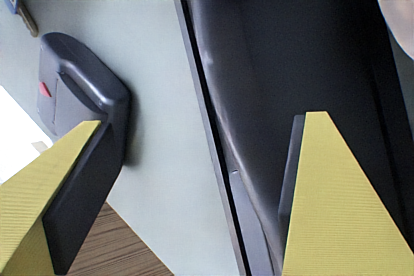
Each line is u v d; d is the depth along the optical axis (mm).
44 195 125
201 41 243
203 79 294
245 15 244
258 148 244
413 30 55
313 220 110
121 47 422
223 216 378
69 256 126
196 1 243
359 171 121
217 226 384
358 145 261
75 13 457
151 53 399
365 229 107
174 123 396
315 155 127
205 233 394
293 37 252
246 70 243
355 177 119
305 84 252
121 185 455
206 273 401
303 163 125
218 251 388
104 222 1290
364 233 106
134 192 444
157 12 387
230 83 242
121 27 418
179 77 384
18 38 531
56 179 130
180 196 405
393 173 270
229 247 379
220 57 242
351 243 104
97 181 140
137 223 449
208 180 382
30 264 117
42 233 121
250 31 244
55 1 475
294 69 251
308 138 133
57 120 448
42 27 497
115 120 418
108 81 425
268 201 245
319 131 134
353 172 121
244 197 287
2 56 561
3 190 128
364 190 116
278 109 246
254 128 243
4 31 548
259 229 283
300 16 254
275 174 245
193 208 398
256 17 245
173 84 389
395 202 266
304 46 254
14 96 558
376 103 269
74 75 434
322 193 116
